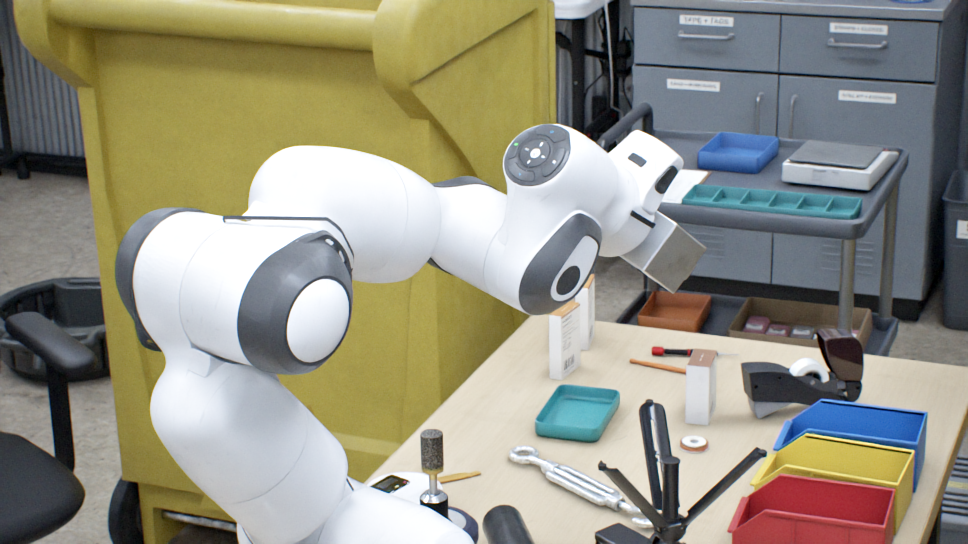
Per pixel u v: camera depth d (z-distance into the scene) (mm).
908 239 5004
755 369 2724
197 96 3466
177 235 1463
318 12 3177
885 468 2492
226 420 1452
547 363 2970
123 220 3638
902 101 4886
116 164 3597
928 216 4983
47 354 3253
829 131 4986
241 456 1472
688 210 3338
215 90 3445
